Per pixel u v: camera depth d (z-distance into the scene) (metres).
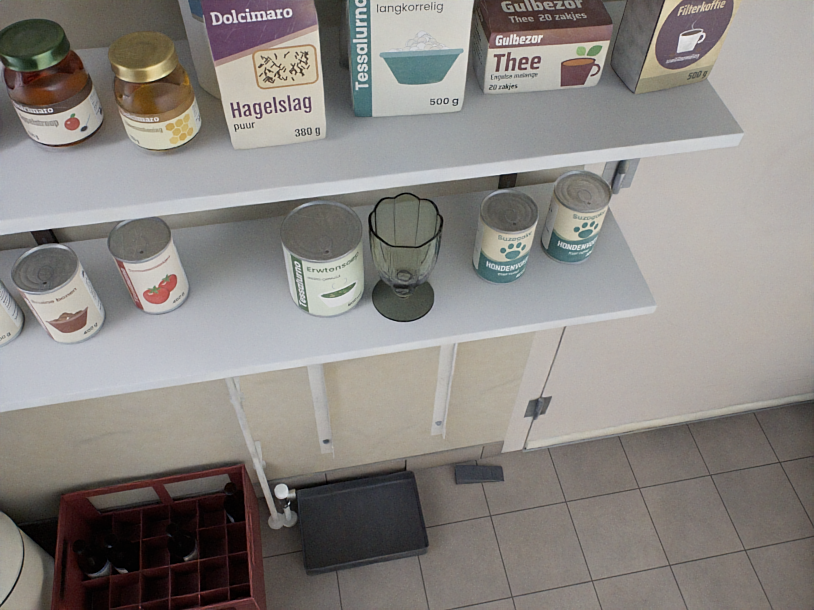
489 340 1.488
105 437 1.501
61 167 0.697
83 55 0.801
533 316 0.977
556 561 1.796
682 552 1.817
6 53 0.629
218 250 1.031
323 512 1.852
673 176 1.192
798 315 1.662
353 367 1.471
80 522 1.700
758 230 1.362
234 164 0.706
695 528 1.854
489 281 1.006
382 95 0.730
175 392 1.418
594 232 0.988
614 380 1.745
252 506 1.709
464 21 0.675
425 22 0.671
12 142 0.716
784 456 1.978
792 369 1.894
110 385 0.899
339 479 1.878
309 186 0.694
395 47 0.688
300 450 1.718
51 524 1.762
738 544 1.833
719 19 0.736
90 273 1.001
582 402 1.808
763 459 1.971
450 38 0.687
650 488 1.914
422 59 0.702
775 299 1.583
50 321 0.891
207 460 1.668
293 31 0.627
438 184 1.101
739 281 1.494
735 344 1.717
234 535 1.796
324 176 0.699
